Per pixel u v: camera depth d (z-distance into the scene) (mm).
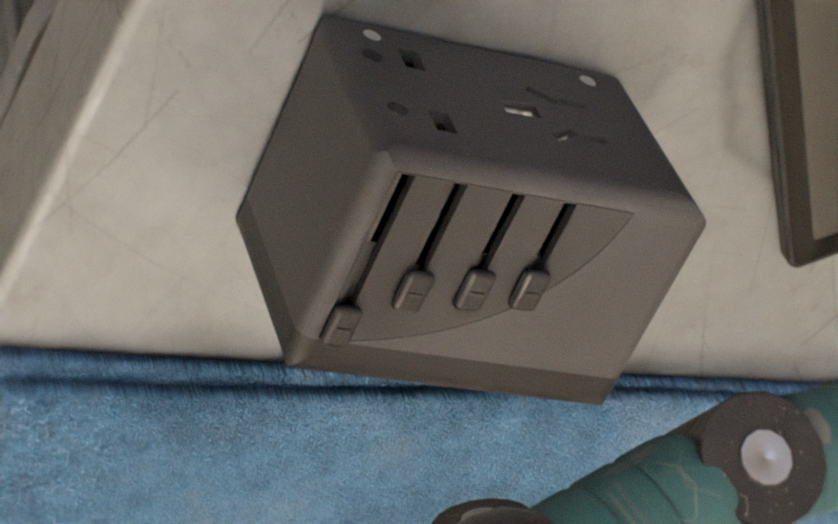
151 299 459
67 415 459
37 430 459
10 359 452
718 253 502
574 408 506
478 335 424
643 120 444
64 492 474
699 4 451
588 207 410
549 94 433
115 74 419
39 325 455
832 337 534
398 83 409
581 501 237
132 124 428
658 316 510
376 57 417
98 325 460
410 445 497
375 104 399
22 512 474
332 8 424
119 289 455
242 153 441
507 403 498
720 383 528
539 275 415
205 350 474
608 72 456
